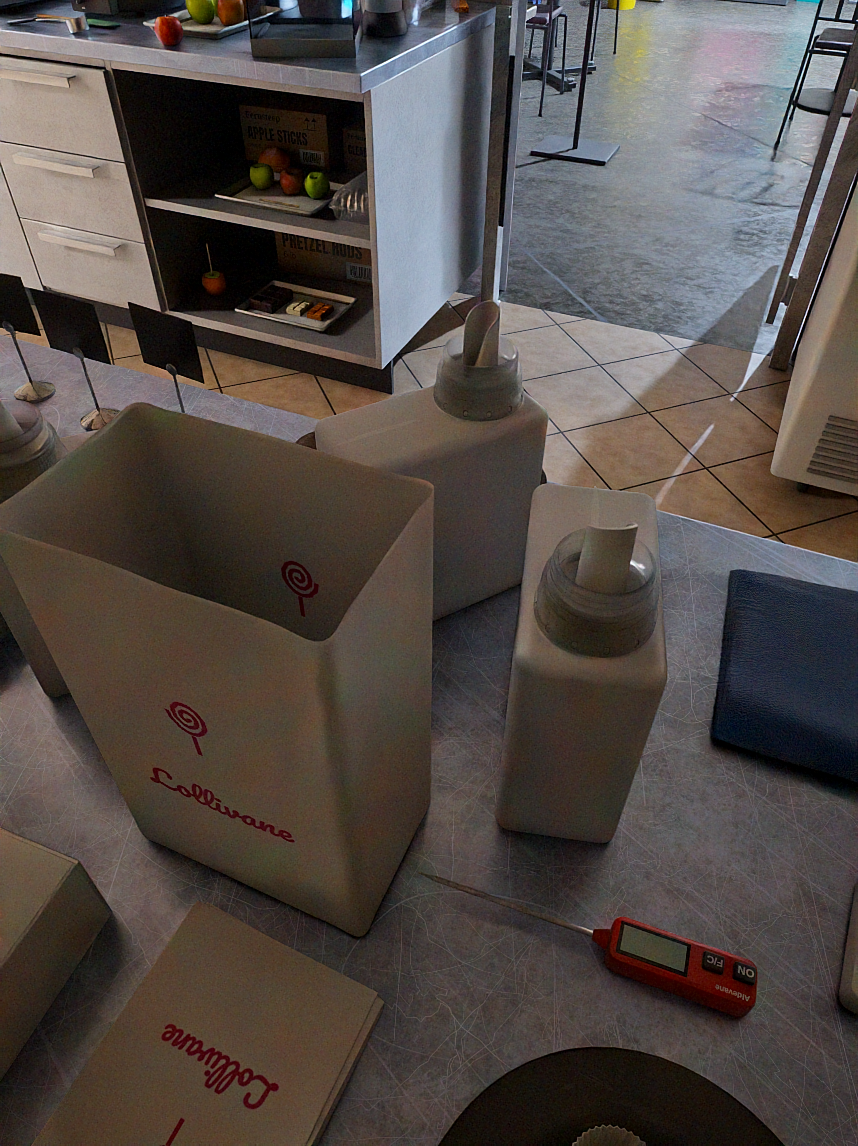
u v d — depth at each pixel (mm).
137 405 381
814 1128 393
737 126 4555
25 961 399
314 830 382
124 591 309
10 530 334
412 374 2611
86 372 785
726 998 418
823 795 524
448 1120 395
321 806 360
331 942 455
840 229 2283
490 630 624
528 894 476
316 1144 385
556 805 472
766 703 544
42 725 559
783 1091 405
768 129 4519
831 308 1769
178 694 345
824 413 1911
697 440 2357
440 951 452
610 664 390
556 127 4519
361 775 357
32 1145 372
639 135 4425
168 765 404
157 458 403
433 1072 410
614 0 6899
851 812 515
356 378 2539
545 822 488
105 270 2570
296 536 399
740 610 627
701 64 5575
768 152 4232
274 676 303
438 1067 411
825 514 2120
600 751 428
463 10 2325
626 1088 392
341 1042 404
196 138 2490
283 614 447
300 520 390
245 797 389
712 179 3934
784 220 3565
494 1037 421
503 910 469
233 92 2584
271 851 422
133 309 726
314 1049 401
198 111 2464
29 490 336
